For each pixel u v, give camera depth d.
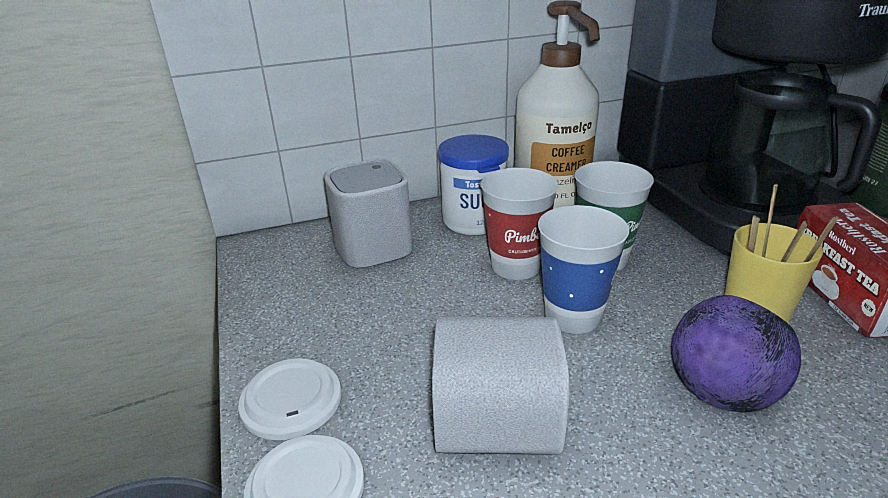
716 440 0.470
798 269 0.509
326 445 0.458
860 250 0.563
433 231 0.776
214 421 0.942
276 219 0.795
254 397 0.505
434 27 0.736
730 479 0.439
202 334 0.854
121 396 0.861
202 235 0.779
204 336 0.857
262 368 0.560
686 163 0.812
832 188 0.740
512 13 0.761
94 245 0.738
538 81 0.709
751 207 0.701
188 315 0.831
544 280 0.579
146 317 0.811
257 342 0.593
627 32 0.830
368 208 0.666
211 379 0.899
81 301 0.769
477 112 0.815
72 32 0.619
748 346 0.453
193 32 0.650
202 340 0.859
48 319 0.766
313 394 0.510
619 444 0.470
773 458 0.454
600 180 0.689
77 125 0.664
